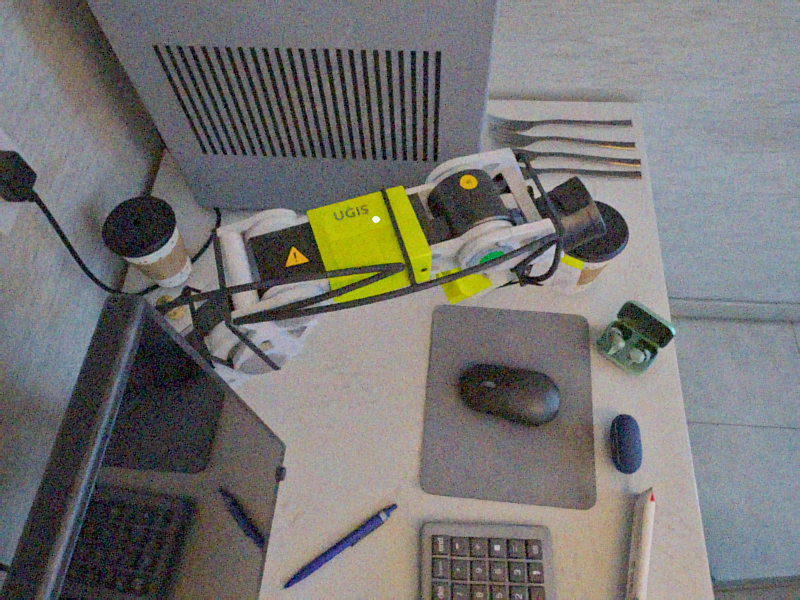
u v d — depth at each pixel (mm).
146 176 900
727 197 1142
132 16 580
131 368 310
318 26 575
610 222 703
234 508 464
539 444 698
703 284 1431
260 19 573
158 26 588
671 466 686
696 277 1405
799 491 1359
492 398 693
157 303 759
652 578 635
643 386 729
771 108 945
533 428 706
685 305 1503
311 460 702
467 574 627
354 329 775
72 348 735
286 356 501
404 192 475
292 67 620
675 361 742
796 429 1421
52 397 701
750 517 1338
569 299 784
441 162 735
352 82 633
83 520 277
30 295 656
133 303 317
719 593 874
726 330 1538
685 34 839
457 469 688
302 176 778
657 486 677
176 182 891
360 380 744
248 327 439
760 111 952
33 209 655
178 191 884
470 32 570
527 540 637
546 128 914
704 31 833
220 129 710
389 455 702
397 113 668
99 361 303
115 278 826
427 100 648
